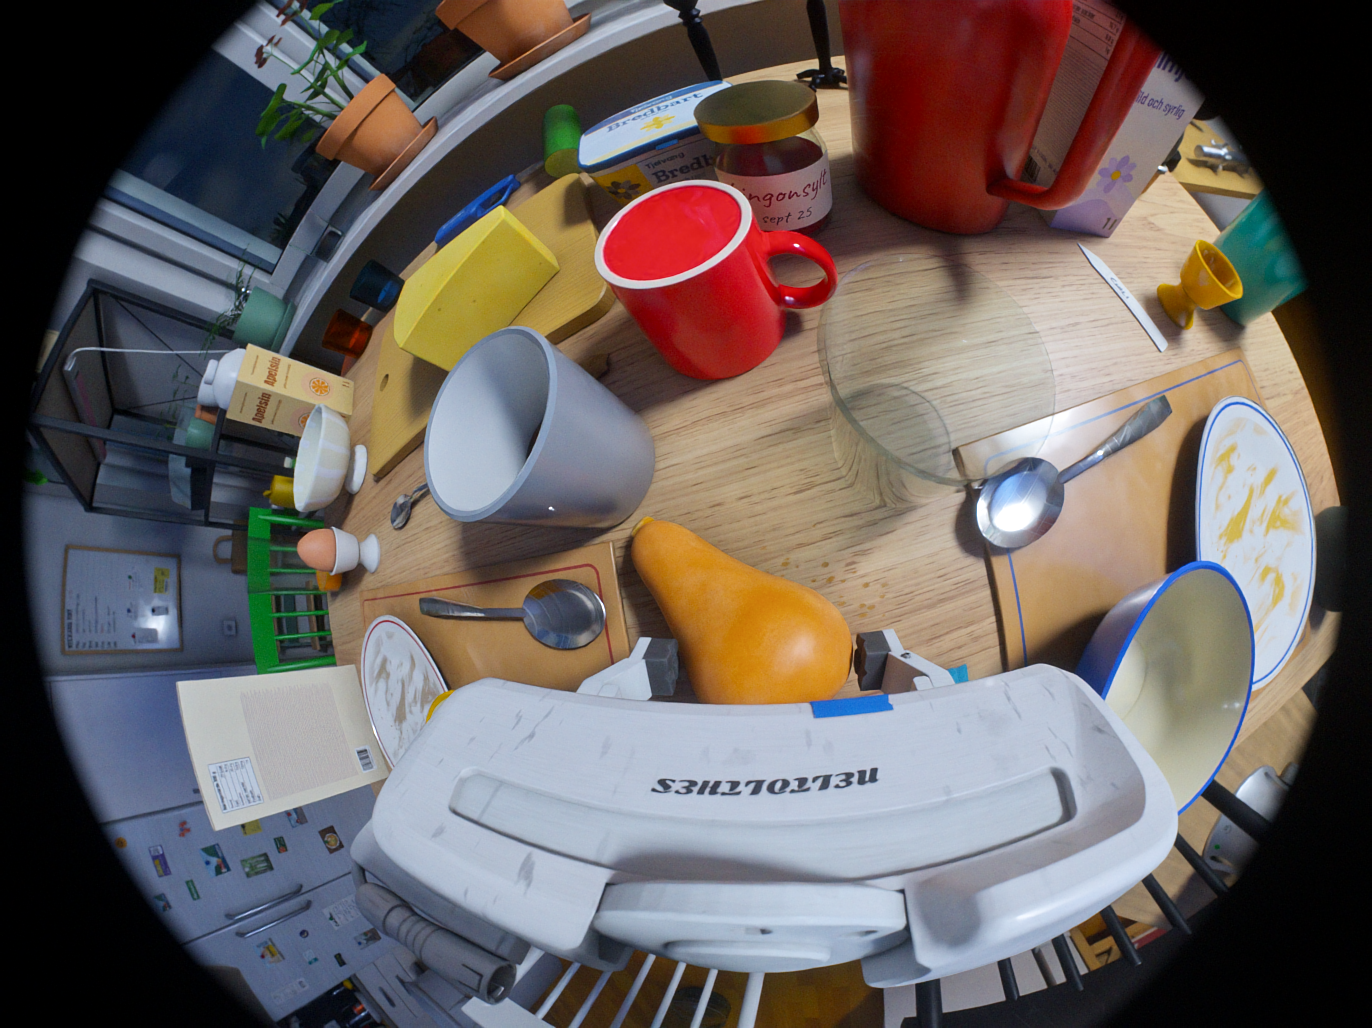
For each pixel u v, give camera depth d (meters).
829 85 0.202
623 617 0.205
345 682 0.304
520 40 0.181
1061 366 0.135
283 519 0.574
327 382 0.353
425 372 0.288
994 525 0.142
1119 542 0.112
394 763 0.257
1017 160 0.089
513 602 0.232
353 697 0.305
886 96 0.093
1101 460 0.120
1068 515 0.128
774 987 0.642
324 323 0.597
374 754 0.293
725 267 0.127
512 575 0.234
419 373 0.292
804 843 0.052
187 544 0.856
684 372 0.205
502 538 0.245
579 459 0.142
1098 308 0.121
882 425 0.173
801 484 0.185
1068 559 0.126
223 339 0.405
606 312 0.236
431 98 0.289
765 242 0.137
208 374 0.179
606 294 0.226
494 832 0.054
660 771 0.074
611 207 0.257
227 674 0.745
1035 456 0.138
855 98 0.112
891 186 0.153
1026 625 0.132
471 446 0.172
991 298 0.153
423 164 0.271
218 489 0.973
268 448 0.853
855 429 0.178
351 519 0.348
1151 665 0.085
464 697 0.098
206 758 0.102
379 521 0.316
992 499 0.144
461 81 0.283
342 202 0.391
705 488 0.201
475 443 0.174
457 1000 0.463
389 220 0.453
